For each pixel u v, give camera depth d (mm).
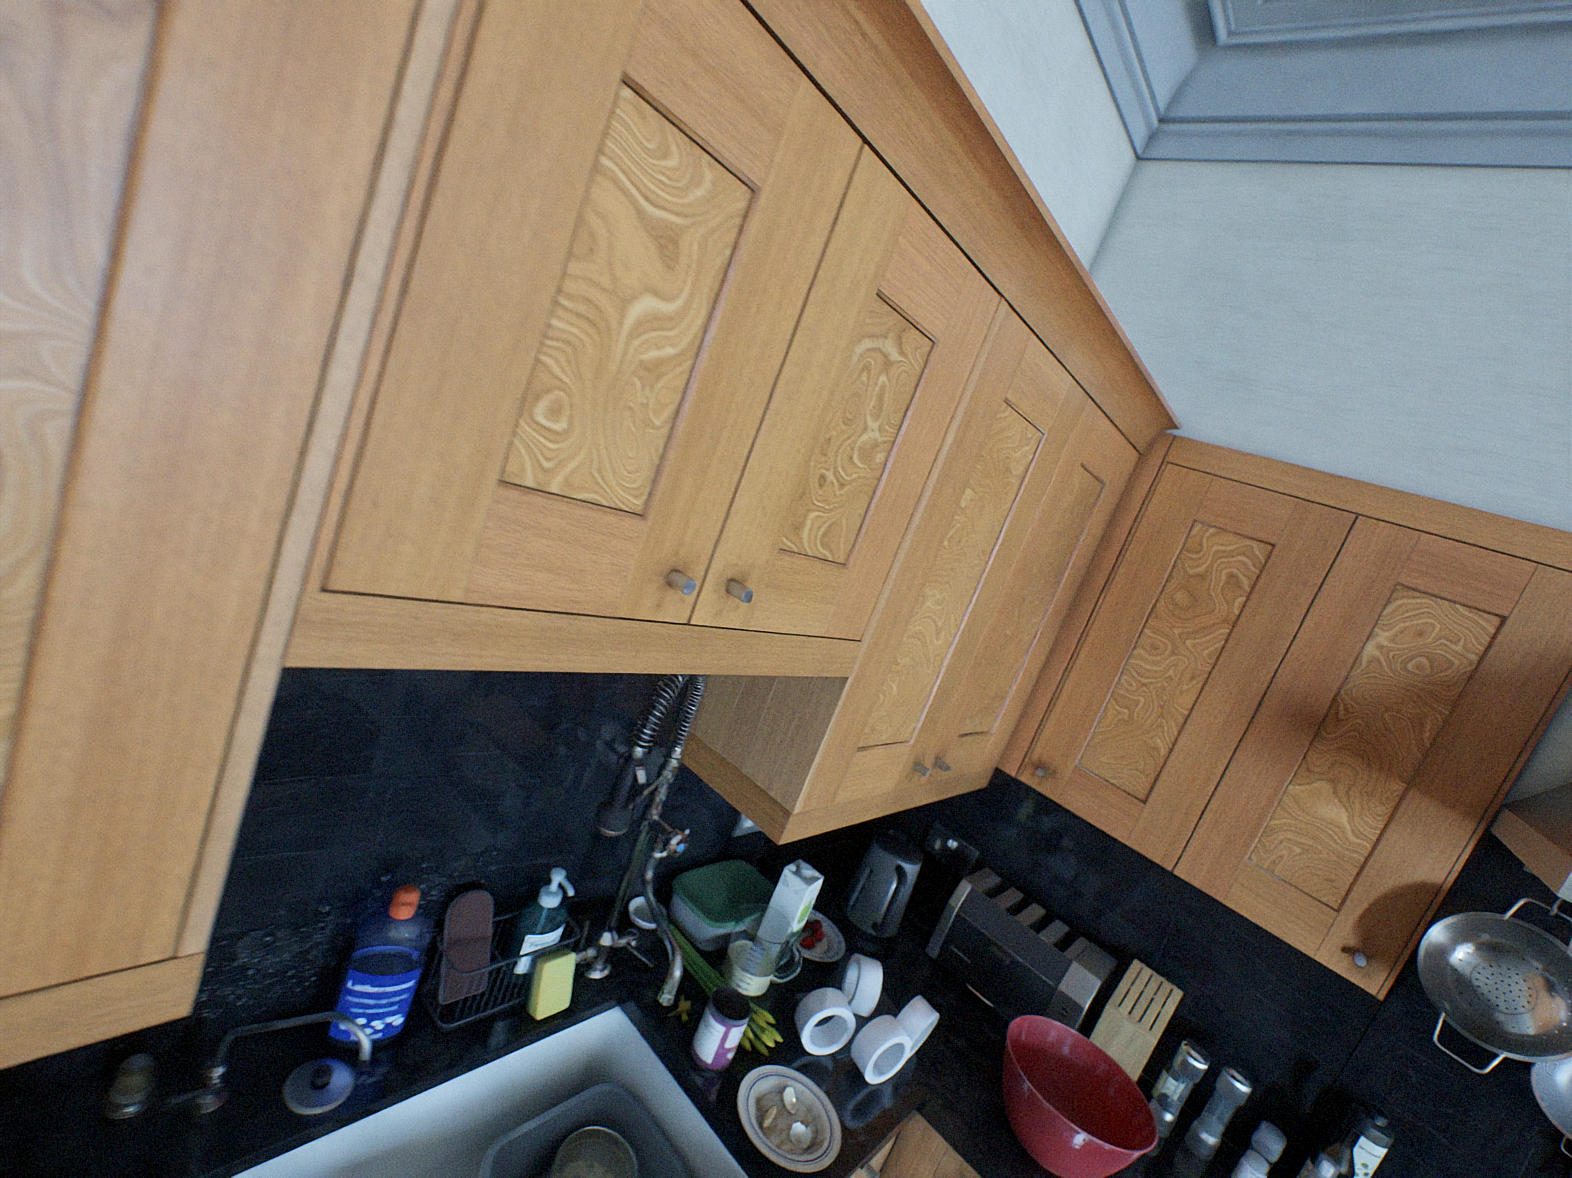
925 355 1005
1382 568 1497
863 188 791
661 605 816
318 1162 959
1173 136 1846
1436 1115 1366
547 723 1185
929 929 1909
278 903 970
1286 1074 1511
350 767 968
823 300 813
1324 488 1572
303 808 944
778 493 885
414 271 513
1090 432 1519
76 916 518
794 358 816
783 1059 1313
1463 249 1483
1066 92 1572
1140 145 1869
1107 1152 1210
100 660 471
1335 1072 1463
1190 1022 1626
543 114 534
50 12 362
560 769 1245
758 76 648
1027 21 1392
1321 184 1648
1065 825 1836
